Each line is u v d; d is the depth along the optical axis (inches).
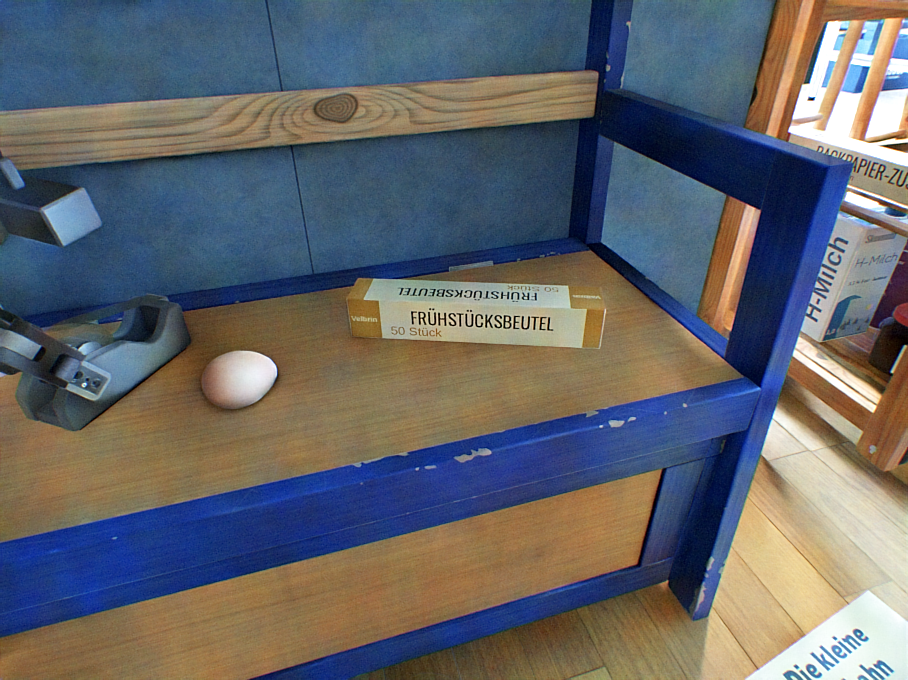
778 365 17.09
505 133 25.49
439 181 25.78
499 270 24.40
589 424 16.05
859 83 111.39
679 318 20.86
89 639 15.92
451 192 26.23
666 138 19.65
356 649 19.79
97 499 14.20
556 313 18.67
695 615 23.25
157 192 22.67
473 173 26.05
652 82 26.21
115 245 23.26
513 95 22.40
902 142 36.68
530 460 15.90
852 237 31.59
